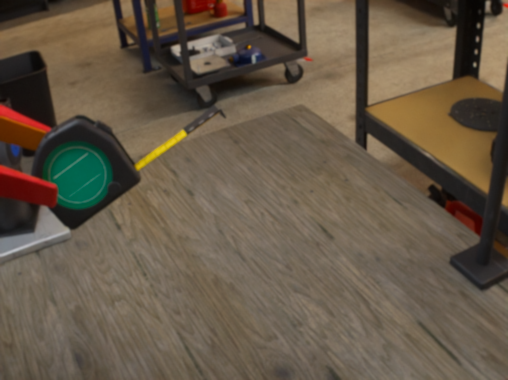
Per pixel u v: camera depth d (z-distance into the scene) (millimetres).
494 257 735
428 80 2919
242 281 757
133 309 730
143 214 885
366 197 877
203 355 665
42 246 835
